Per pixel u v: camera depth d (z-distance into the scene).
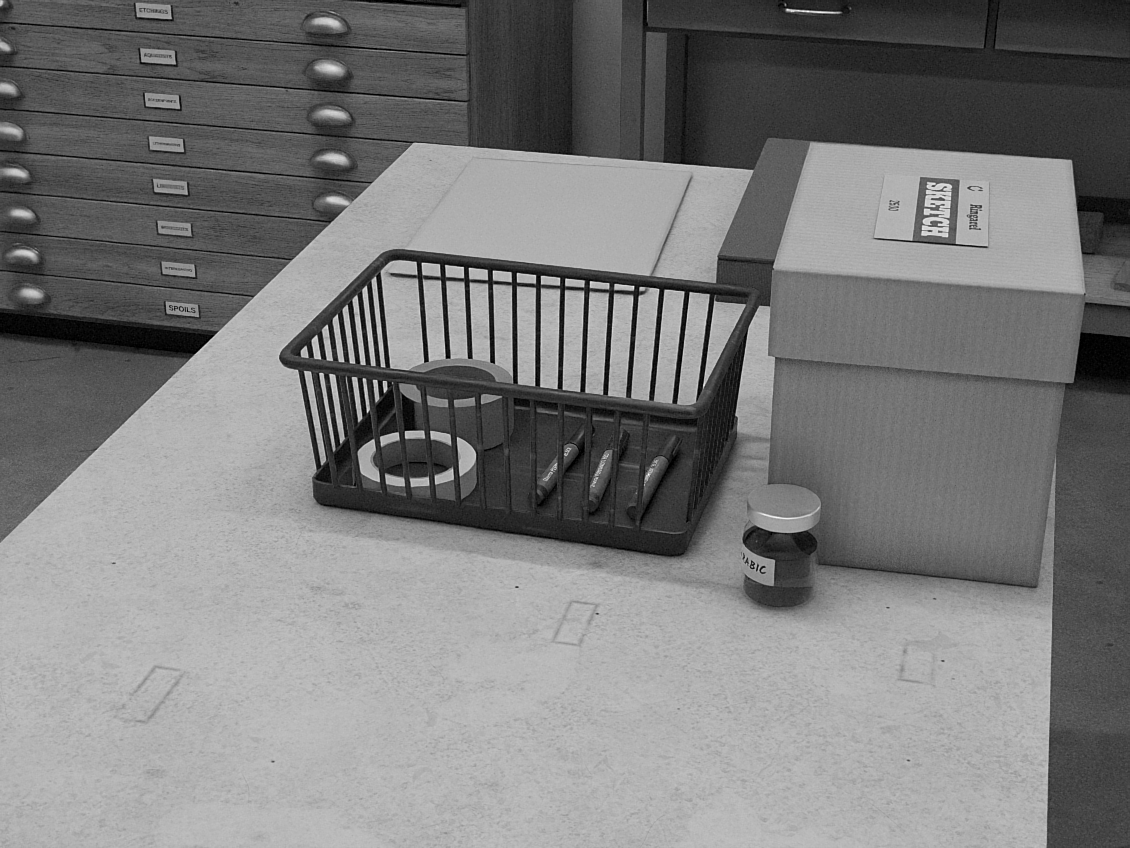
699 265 2.156
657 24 3.749
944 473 1.490
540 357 1.786
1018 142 4.275
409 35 3.594
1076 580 3.258
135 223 3.924
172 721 1.350
